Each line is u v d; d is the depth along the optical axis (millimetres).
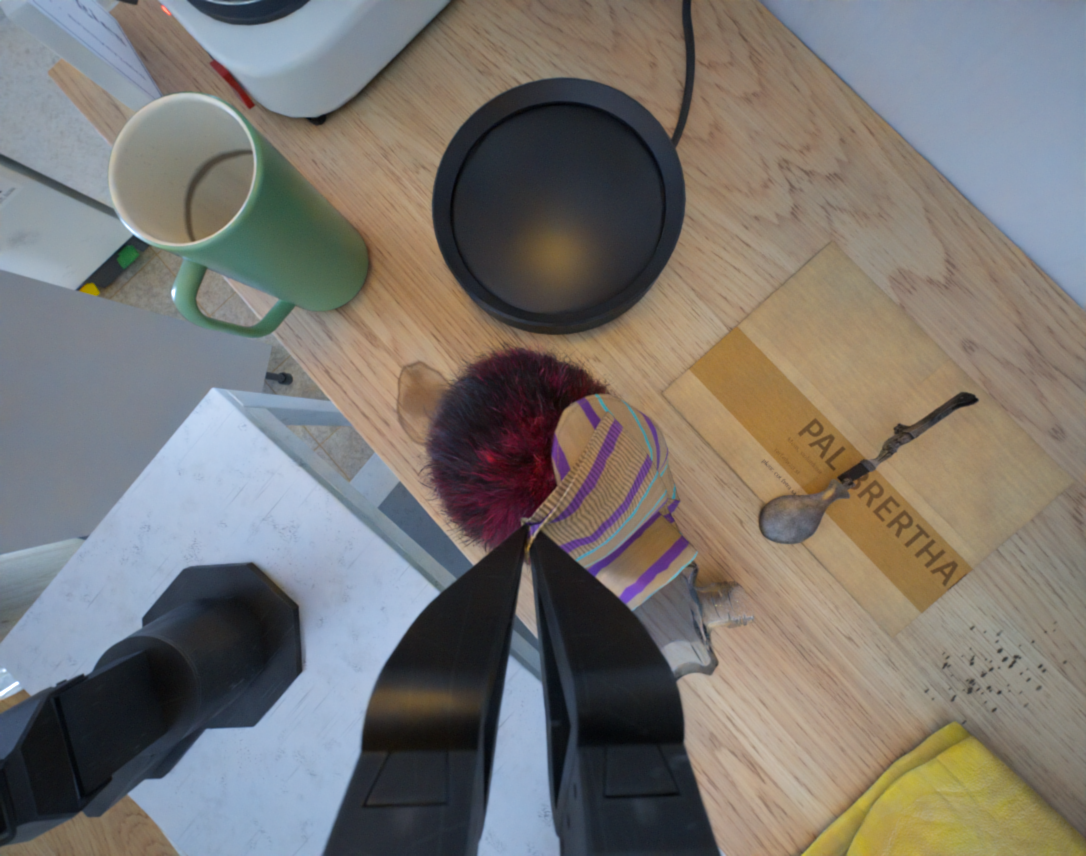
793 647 232
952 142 223
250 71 220
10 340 571
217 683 346
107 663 334
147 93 247
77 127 904
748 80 243
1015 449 224
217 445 420
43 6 199
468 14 255
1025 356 229
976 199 233
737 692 233
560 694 85
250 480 417
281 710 407
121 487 759
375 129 257
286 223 177
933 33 198
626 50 248
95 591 423
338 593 407
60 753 261
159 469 423
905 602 225
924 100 219
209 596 406
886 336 230
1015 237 231
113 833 749
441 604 75
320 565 409
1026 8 171
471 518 164
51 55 800
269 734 407
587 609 76
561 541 138
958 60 198
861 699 229
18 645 427
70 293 625
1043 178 204
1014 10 174
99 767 283
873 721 228
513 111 234
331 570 408
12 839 224
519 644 427
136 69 252
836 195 238
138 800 413
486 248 233
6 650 427
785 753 230
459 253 237
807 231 238
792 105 241
